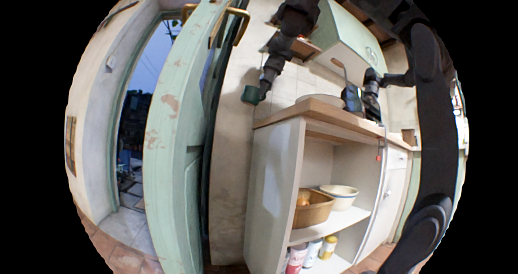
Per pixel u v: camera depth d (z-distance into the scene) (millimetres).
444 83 61
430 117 118
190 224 305
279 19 360
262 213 490
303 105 326
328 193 601
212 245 610
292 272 471
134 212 792
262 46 759
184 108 163
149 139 126
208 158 980
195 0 775
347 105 471
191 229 315
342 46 668
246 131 713
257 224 519
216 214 637
